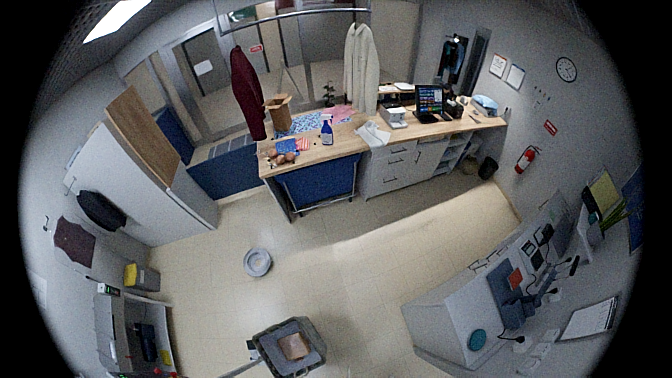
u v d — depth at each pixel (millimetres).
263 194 2289
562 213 842
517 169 1580
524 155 1423
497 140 1911
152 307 1213
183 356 1060
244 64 965
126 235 1404
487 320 609
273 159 1307
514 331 473
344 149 1337
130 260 1329
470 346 535
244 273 1720
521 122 1384
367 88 1177
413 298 1493
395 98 1738
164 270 1678
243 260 1749
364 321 1420
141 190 1104
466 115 1643
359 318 1440
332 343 1315
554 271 348
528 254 707
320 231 1967
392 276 1643
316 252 1837
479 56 2549
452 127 1489
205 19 1313
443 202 2064
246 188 2168
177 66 1682
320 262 1775
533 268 639
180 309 1412
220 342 1261
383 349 1242
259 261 1797
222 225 2059
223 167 1777
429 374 1003
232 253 1850
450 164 2196
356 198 2176
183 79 1914
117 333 429
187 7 987
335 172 1652
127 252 1338
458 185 2194
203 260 1793
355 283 1636
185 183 1553
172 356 1015
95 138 491
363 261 1755
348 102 3493
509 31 828
